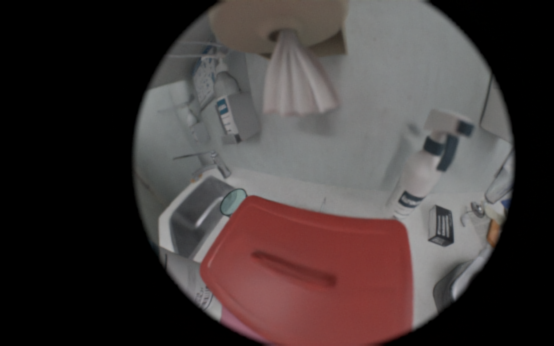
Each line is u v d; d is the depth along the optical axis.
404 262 0.070
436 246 0.116
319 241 0.114
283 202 0.287
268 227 0.130
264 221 0.138
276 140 0.283
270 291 0.057
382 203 0.254
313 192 0.313
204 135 0.373
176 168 0.548
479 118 0.073
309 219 0.141
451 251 0.086
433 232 0.132
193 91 0.236
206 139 0.389
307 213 0.149
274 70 0.092
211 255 0.071
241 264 0.077
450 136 0.066
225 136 0.203
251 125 0.238
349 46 0.116
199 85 0.206
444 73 0.078
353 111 0.188
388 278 0.062
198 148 0.614
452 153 0.068
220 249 0.085
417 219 0.189
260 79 0.184
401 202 0.163
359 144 0.226
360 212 0.243
